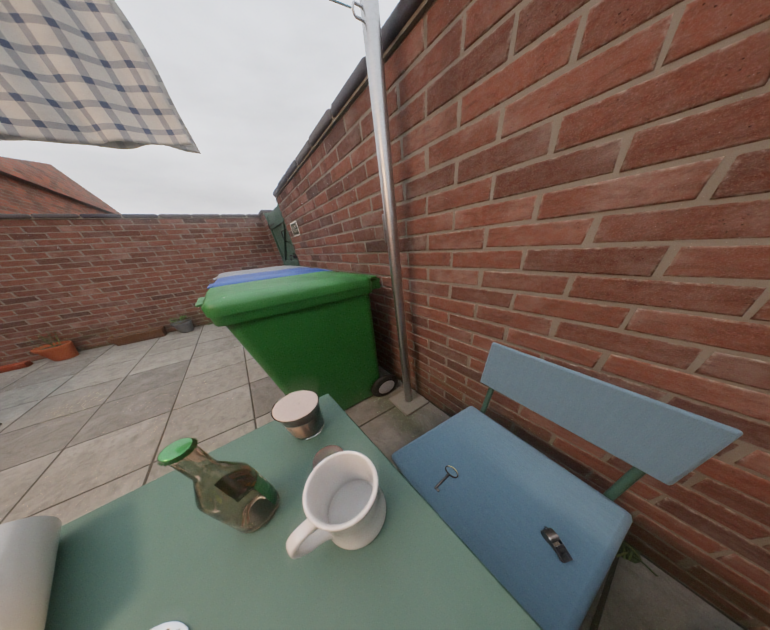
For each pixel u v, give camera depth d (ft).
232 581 0.792
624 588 1.822
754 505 1.291
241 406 4.419
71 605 0.767
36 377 6.400
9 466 3.487
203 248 9.002
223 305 2.063
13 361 7.372
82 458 3.523
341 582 0.767
